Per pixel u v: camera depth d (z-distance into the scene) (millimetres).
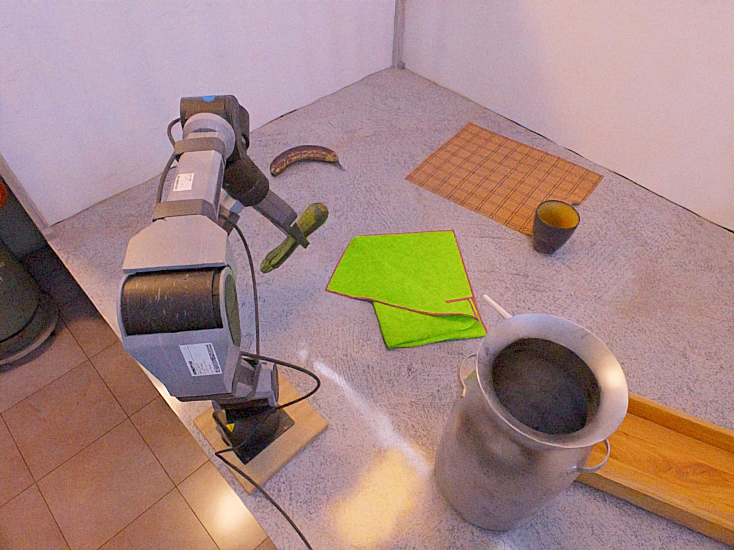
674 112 1019
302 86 1309
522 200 1113
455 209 1091
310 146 1177
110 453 1521
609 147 1163
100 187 1070
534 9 1119
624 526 674
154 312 368
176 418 1599
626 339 875
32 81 864
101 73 934
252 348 850
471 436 538
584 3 1034
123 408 1618
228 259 405
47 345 1768
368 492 699
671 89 1000
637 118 1081
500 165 1195
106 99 968
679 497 690
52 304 1824
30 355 1740
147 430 1571
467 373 826
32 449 1523
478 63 1309
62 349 1758
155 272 391
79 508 1415
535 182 1155
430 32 1369
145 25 942
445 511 684
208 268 396
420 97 1396
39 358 1733
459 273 966
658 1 931
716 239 1045
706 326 897
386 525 671
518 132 1291
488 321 896
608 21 1016
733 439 711
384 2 1345
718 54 908
